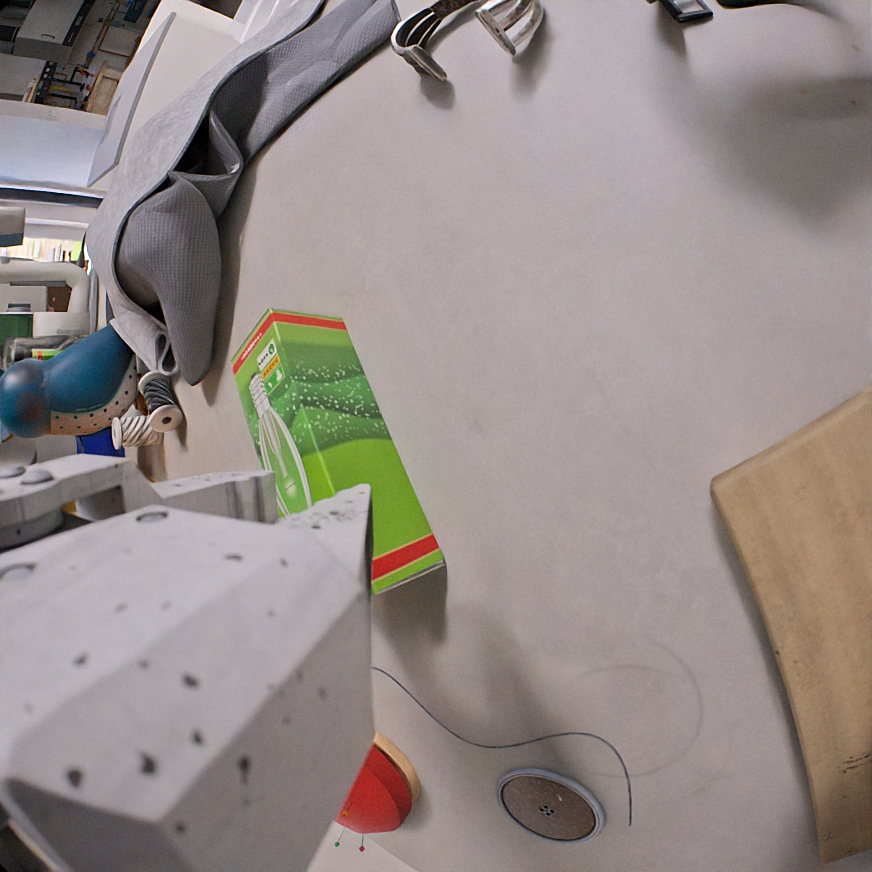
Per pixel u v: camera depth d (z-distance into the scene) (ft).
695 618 0.349
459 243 0.463
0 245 1.801
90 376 0.924
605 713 0.406
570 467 0.415
